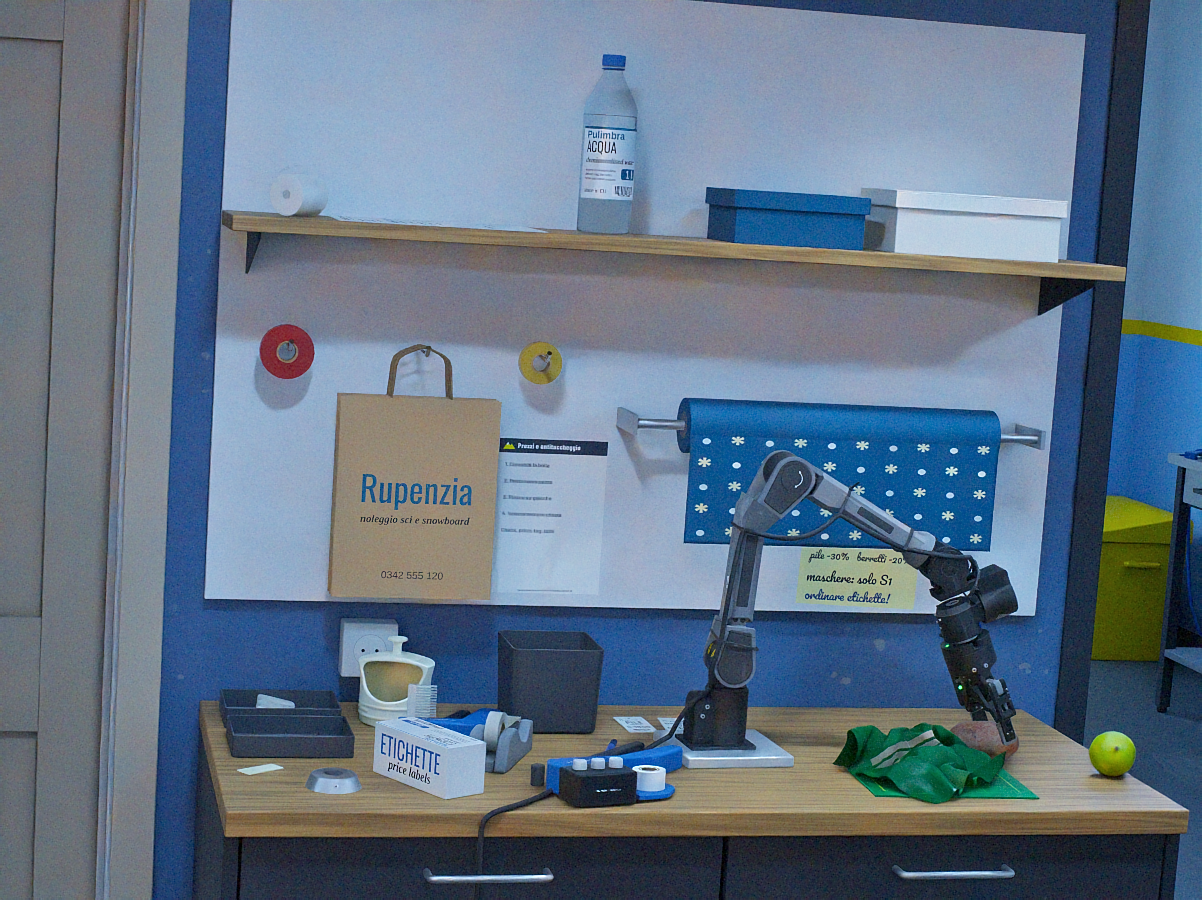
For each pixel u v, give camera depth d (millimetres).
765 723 3607
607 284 3554
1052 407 3746
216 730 3341
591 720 3458
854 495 3359
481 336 3521
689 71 3538
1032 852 3223
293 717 3327
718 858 3119
